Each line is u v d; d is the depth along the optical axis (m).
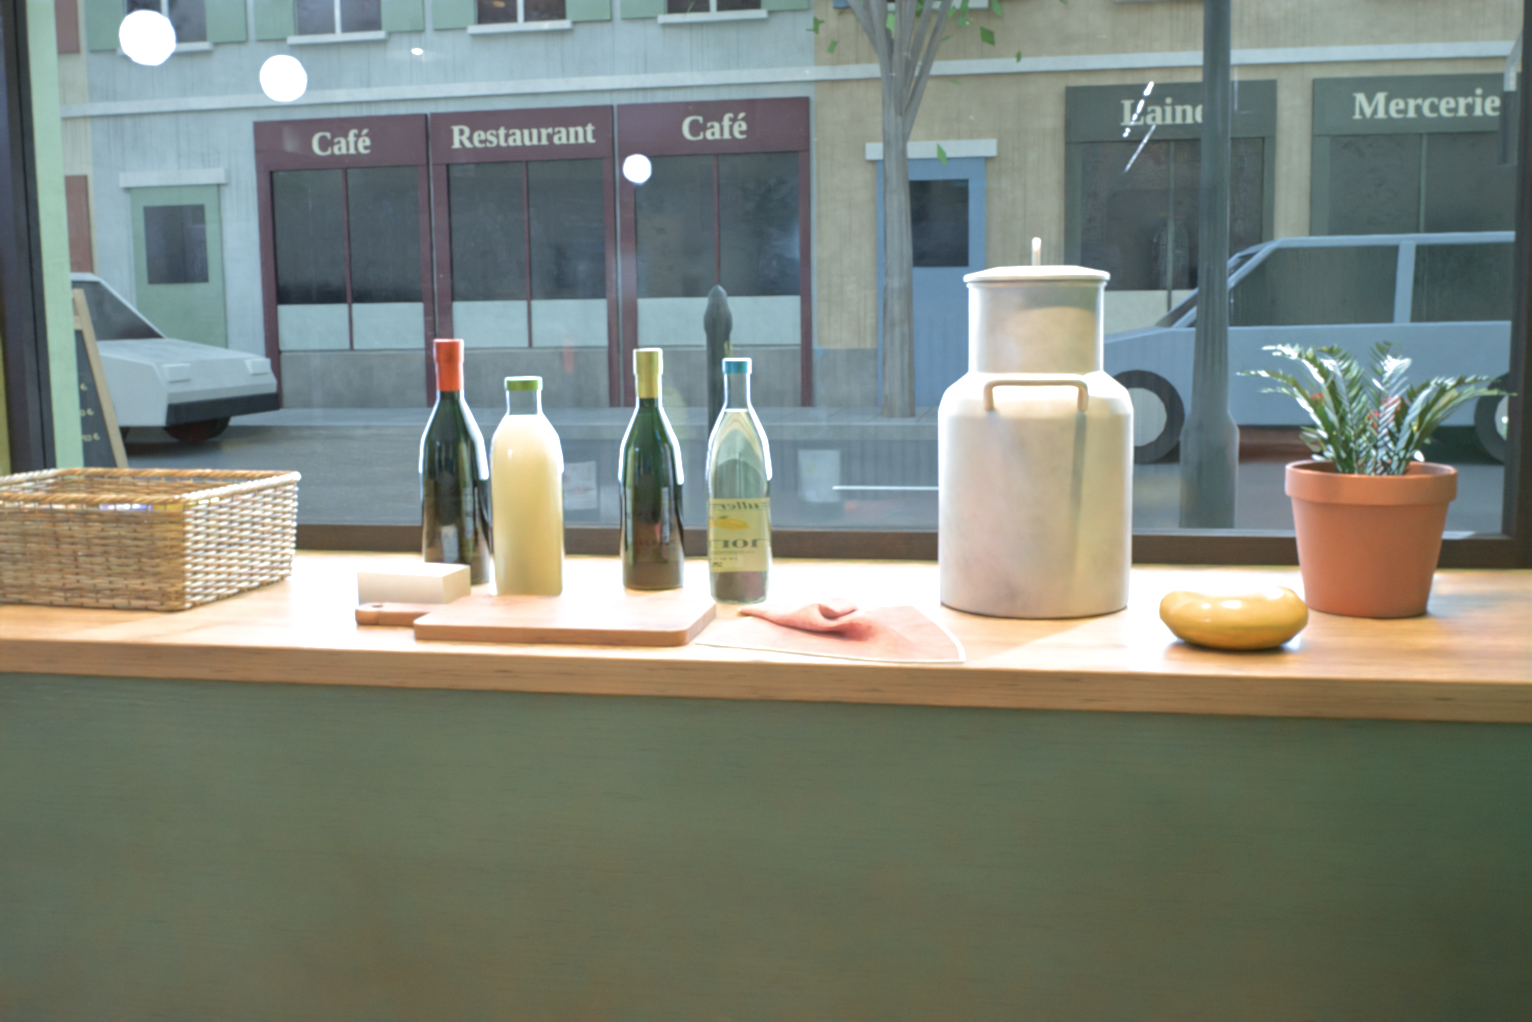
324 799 1.570
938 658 1.431
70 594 1.806
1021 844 1.438
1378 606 1.582
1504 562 1.870
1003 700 1.403
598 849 1.519
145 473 1.994
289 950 1.601
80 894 1.642
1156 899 1.421
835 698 1.432
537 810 1.526
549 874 1.533
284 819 1.582
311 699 1.557
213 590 1.768
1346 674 1.350
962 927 1.459
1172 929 1.421
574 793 1.516
